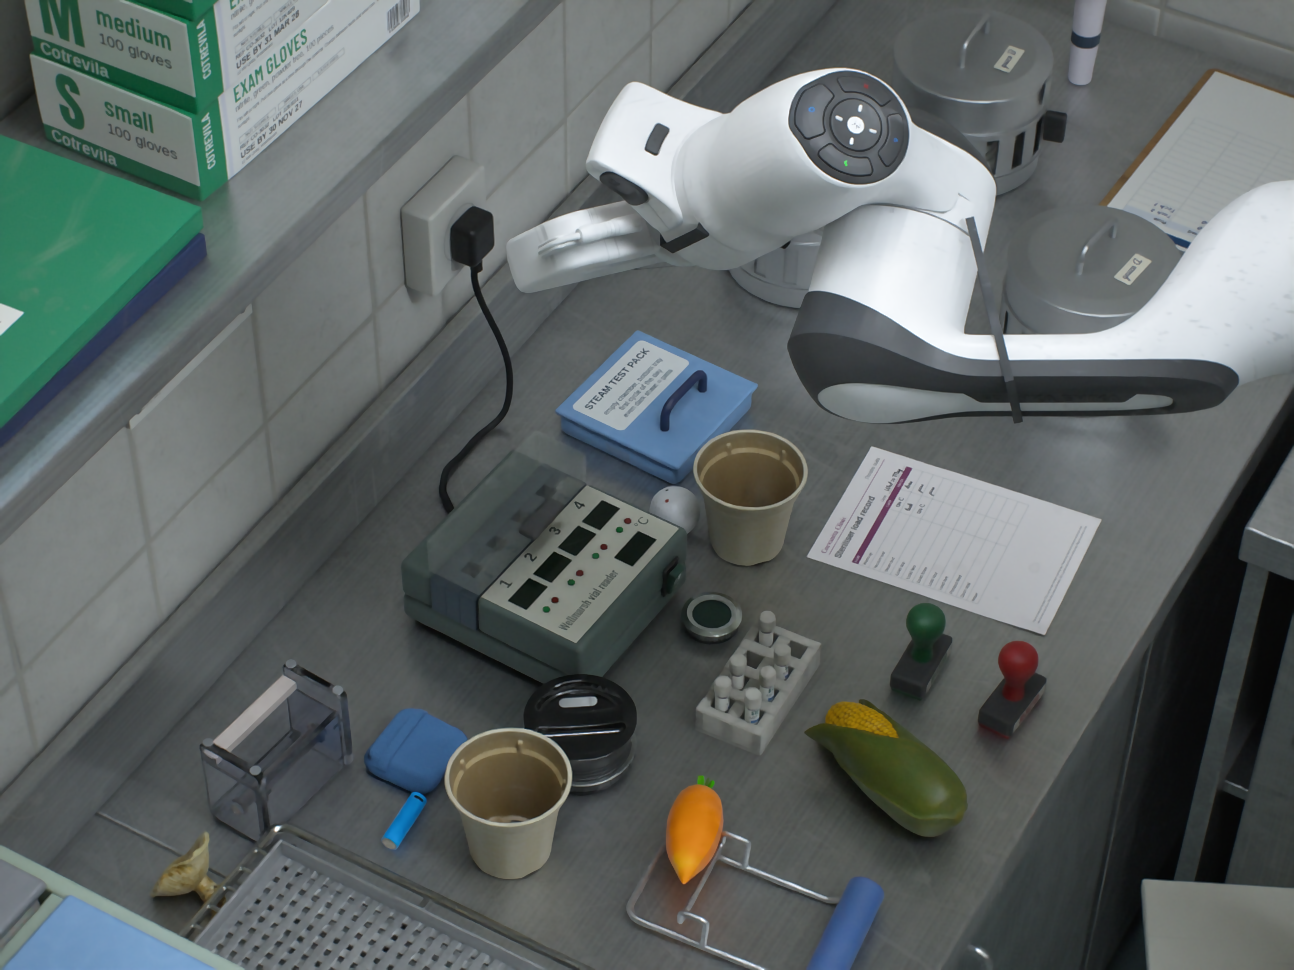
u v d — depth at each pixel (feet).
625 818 7.031
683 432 7.899
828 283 5.406
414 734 7.143
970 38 8.564
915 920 6.813
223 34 5.361
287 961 6.566
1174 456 7.972
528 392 8.145
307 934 6.622
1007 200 8.788
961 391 5.336
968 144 5.496
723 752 7.185
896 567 7.651
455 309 7.962
